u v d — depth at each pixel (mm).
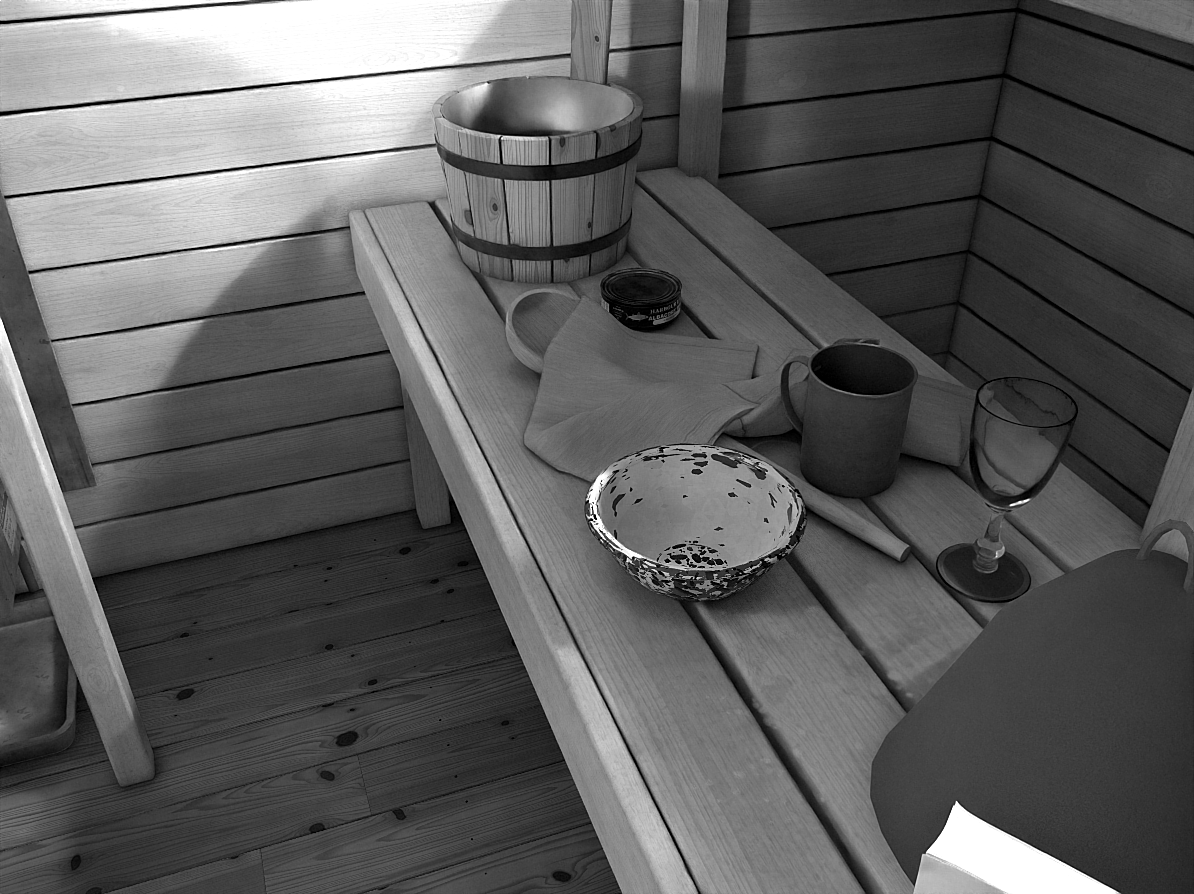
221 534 1611
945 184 1717
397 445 1632
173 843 1208
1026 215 1660
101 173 1288
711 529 843
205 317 1433
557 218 1172
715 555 825
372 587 1557
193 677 1415
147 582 1570
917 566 817
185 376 1460
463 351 1097
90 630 1138
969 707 576
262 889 1160
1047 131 1584
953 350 1900
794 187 1625
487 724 1345
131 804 1251
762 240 1317
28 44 1193
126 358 1419
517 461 936
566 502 887
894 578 806
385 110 1361
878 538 822
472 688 1395
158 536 1577
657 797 648
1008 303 1739
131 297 1379
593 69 1273
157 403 1467
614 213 1211
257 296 1434
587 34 1260
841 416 847
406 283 1227
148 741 1284
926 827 593
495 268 1224
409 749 1314
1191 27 658
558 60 1402
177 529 1581
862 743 679
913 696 712
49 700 1378
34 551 1068
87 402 1443
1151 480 1528
